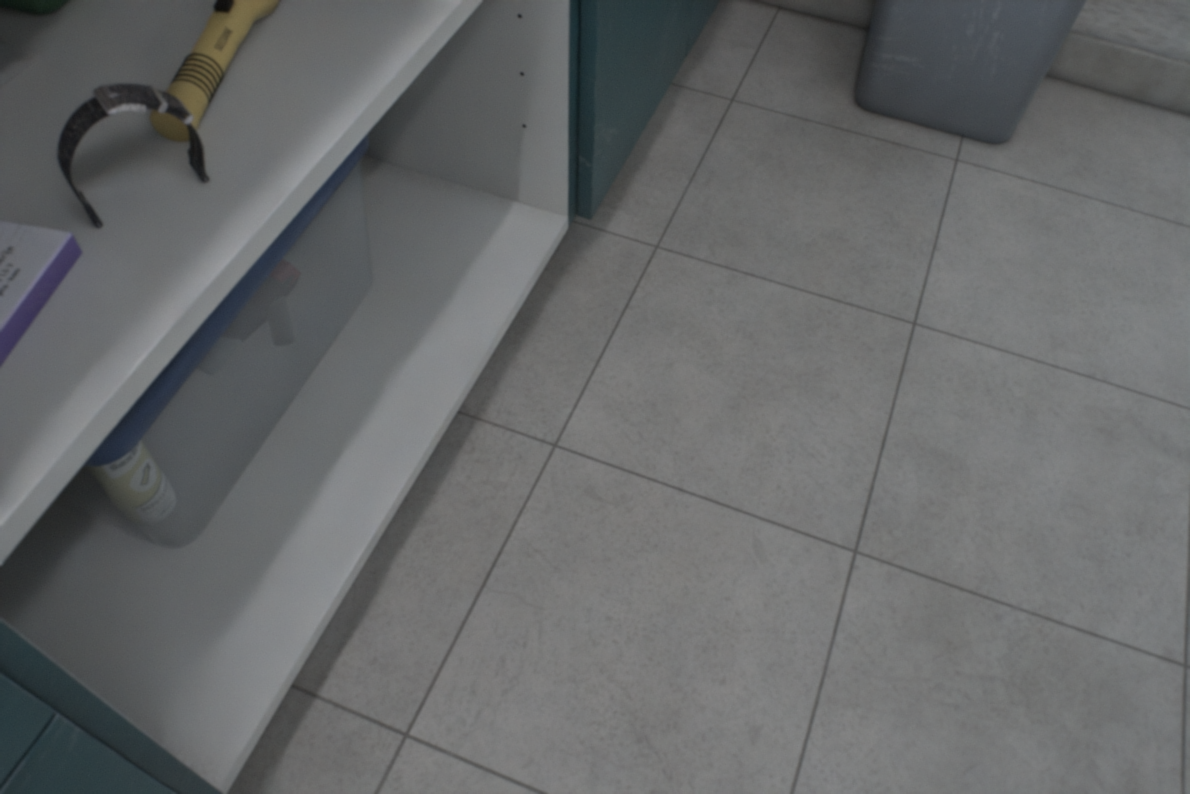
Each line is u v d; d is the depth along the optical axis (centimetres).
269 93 60.3
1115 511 99.0
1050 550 96.0
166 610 76.7
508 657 87.4
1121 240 124.0
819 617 90.8
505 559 93.3
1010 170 131.5
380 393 90.4
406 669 86.4
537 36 88.6
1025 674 88.1
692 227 122.4
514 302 98.0
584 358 108.8
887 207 125.9
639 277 116.7
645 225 122.3
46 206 53.6
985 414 106.0
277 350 93.1
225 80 61.0
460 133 102.2
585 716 84.4
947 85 129.5
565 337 110.5
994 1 117.4
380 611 89.6
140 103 49.3
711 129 134.4
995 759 83.3
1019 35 119.7
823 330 112.6
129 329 48.4
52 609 76.2
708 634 89.4
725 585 92.5
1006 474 101.4
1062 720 85.5
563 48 88.5
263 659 74.6
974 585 93.4
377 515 82.6
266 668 74.2
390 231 103.5
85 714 49.9
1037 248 122.4
